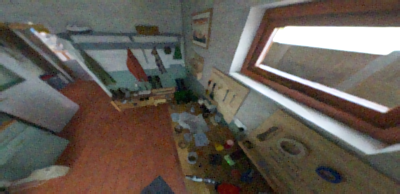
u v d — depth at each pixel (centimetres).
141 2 145.2
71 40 154.3
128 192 128.0
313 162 46.2
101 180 137.2
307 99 51.3
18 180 133.0
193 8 124.4
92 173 143.5
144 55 194.3
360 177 34.5
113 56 186.9
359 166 34.1
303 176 51.8
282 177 63.8
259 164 71.5
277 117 56.9
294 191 58.5
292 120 50.0
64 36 143.9
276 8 54.2
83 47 164.8
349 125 40.9
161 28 173.9
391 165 29.5
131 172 145.6
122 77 221.2
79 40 158.5
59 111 206.4
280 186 61.3
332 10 38.1
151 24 166.5
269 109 61.9
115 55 186.5
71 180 136.5
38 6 125.4
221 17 81.4
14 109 147.1
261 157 76.2
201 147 97.5
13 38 273.5
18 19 128.2
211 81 125.3
